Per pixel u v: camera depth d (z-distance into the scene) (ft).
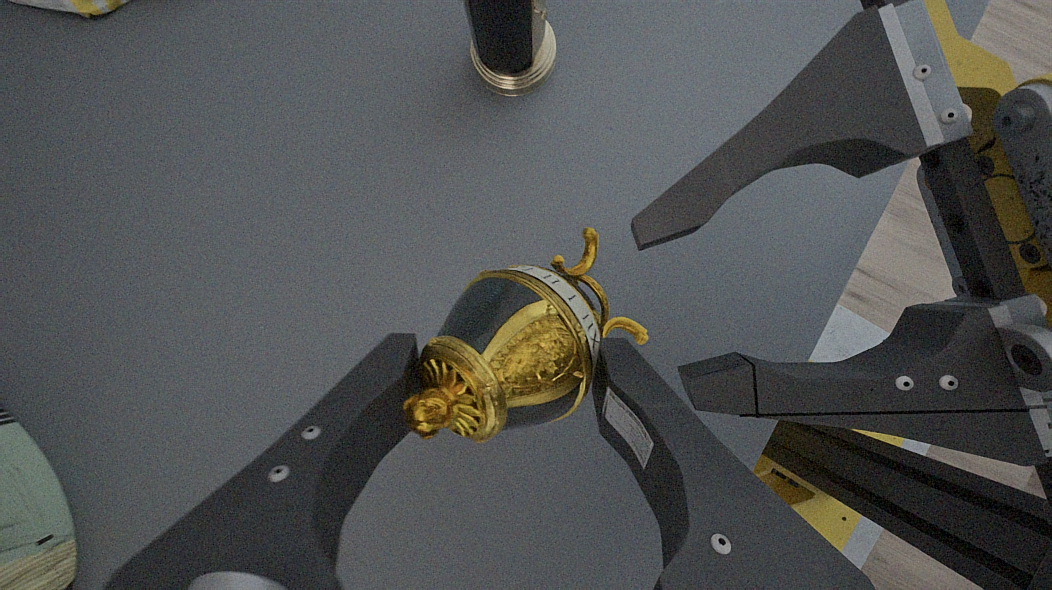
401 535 0.900
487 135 0.946
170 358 0.939
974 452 0.362
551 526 0.890
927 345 0.387
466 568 0.891
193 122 0.970
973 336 0.361
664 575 0.269
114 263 0.957
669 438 0.357
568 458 0.898
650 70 0.942
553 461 0.898
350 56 0.967
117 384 0.940
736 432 0.889
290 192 0.953
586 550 0.885
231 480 0.313
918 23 0.373
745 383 0.405
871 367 0.409
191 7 0.987
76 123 0.980
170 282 0.950
